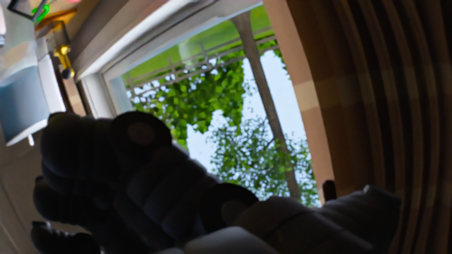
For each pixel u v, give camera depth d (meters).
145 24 0.537
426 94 0.187
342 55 0.233
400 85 0.207
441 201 0.190
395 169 0.225
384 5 0.177
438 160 0.185
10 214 1.310
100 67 0.871
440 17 0.137
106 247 0.074
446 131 0.173
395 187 0.230
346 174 0.276
